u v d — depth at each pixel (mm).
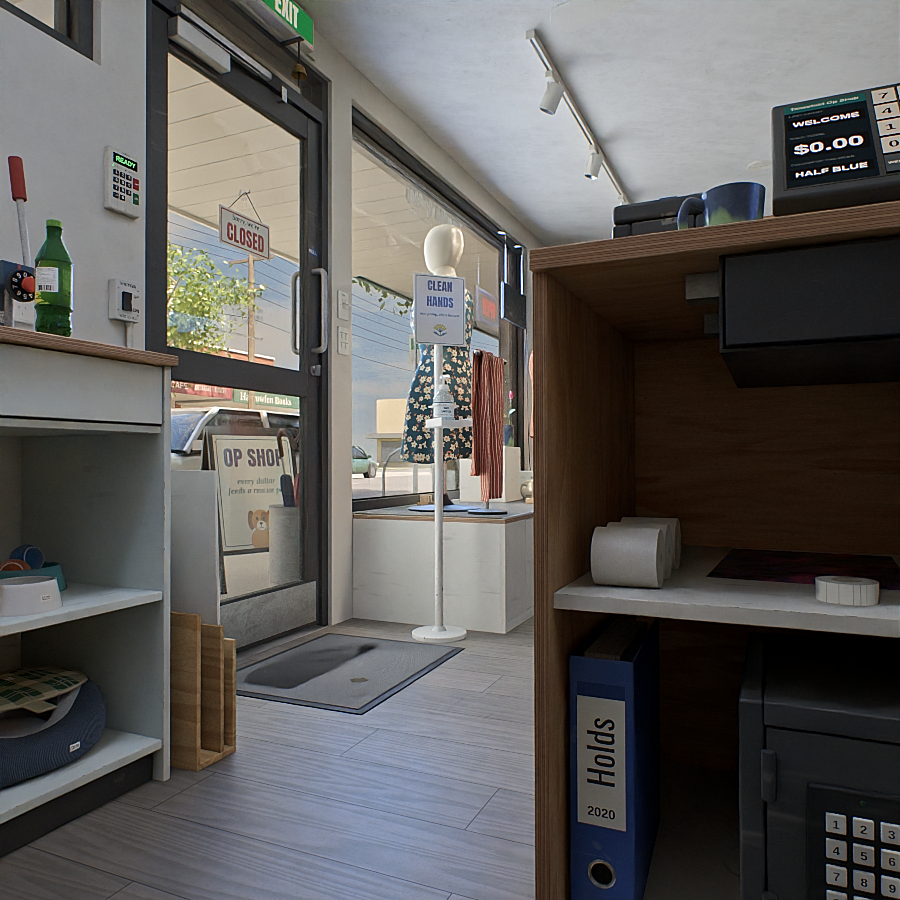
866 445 1182
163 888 1116
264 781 1487
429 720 1834
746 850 754
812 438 1215
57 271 1311
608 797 842
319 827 1300
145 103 2054
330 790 1446
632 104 3425
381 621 2964
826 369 898
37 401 1241
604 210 4879
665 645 1312
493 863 1182
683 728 1297
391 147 3449
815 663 889
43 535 1650
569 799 892
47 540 1644
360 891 1107
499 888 1113
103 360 1364
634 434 1332
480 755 1615
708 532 1283
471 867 1171
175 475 1664
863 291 690
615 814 839
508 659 2393
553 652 833
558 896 843
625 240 773
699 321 1122
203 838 1263
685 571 993
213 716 1607
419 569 2904
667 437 1315
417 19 2760
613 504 1152
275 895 1097
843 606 754
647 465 1329
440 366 2725
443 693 2046
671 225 1001
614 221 1037
